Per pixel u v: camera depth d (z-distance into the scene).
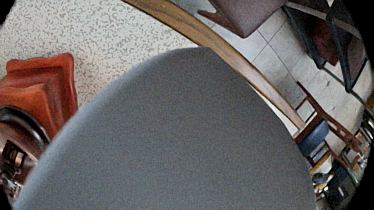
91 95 0.214
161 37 0.193
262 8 0.442
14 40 0.132
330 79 1.491
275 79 1.279
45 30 0.145
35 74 0.144
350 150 4.014
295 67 1.252
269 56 1.134
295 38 1.077
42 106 0.116
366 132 3.317
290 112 0.338
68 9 0.142
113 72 0.204
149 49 0.198
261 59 1.136
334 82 1.552
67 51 0.171
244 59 0.234
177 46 0.204
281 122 0.072
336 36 0.497
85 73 0.194
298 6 0.628
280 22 0.978
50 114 0.124
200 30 0.196
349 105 2.148
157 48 0.200
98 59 0.189
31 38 0.143
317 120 1.079
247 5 0.430
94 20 0.160
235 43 1.024
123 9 0.162
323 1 0.737
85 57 0.183
